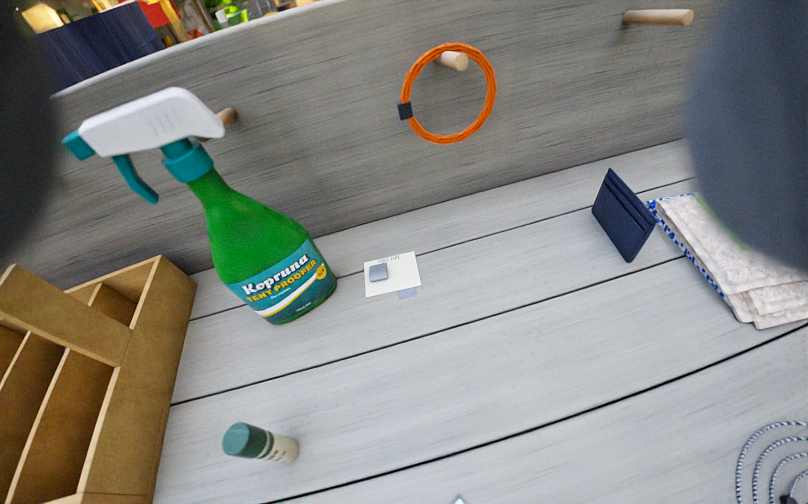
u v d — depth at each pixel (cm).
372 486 24.7
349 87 31.2
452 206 46.1
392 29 28.1
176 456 28.4
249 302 32.0
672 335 28.4
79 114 26.2
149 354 31.7
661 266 33.6
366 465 25.8
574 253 36.8
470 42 30.5
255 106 30.3
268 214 28.2
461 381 29.2
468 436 26.0
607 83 37.4
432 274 38.3
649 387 26.1
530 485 23.0
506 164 44.0
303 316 37.3
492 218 43.0
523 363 29.3
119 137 18.3
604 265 35.0
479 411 27.2
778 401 23.1
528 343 30.5
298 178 37.9
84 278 40.8
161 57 25.0
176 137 20.2
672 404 24.7
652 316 30.0
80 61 123.1
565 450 24.1
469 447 25.6
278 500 25.6
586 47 33.3
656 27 33.0
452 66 25.3
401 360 31.6
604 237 37.6
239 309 39.7
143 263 37.9
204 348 36.5
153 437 28.6
